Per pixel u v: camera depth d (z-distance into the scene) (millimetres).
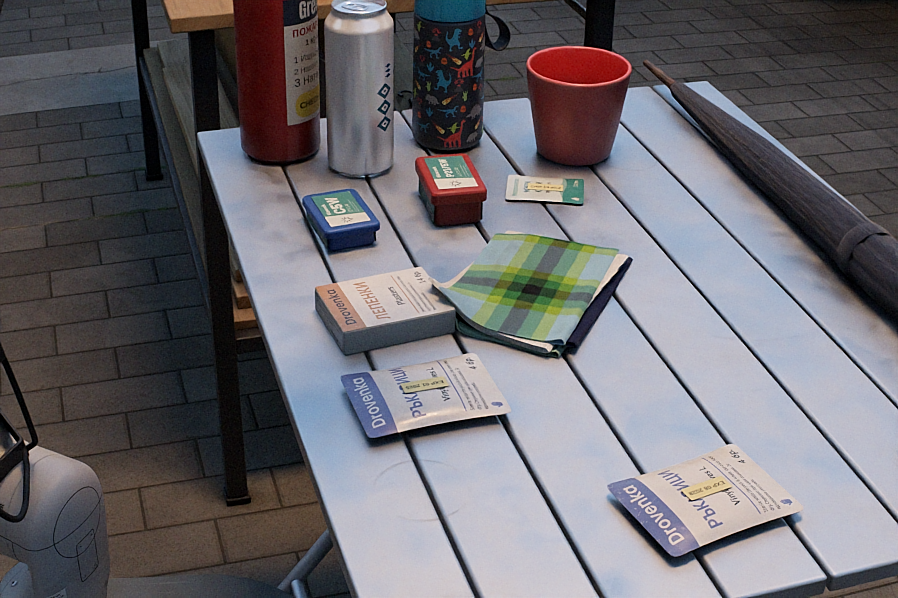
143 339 2375
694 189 1349
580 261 1196
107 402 2211
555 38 3697
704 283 1191
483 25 1358
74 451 2097
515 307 1128
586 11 1788
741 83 3454
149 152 2878
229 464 1959
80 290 2513
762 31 3798
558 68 1416
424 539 897
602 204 1316
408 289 1129
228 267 1796
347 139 1327
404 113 1495
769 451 985
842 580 876
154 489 2024
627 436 998
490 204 1311
